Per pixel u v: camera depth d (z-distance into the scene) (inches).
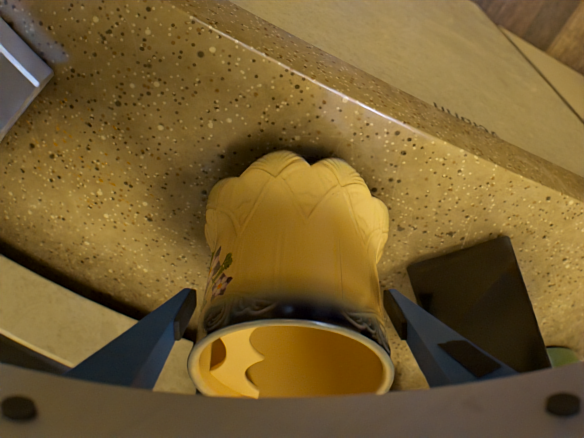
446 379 4.00
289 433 2.32
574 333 12.05
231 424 2.35
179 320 5.18
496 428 2.37
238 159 9.07
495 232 10.32
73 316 8.55
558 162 17.14
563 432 2.24
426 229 10.06
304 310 5.59
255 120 8.85
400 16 23.93
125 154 8.81
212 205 8.20
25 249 9.33
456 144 9.62
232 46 8.38
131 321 9.36
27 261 9.45
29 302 8.13
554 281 11.13
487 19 40.38
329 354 7.34
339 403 2.71
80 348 7.99
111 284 9.82
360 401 2.75
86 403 2.25
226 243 7.12
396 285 10.52
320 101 8.87
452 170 9.64
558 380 2.89
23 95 7.52
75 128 8.54
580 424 2.29
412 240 10.12
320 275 6.27
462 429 2.39
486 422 2.45
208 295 6.30
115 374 3.50
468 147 9.81
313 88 8.78
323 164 8.31
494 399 2.72
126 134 8.68
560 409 2.42
